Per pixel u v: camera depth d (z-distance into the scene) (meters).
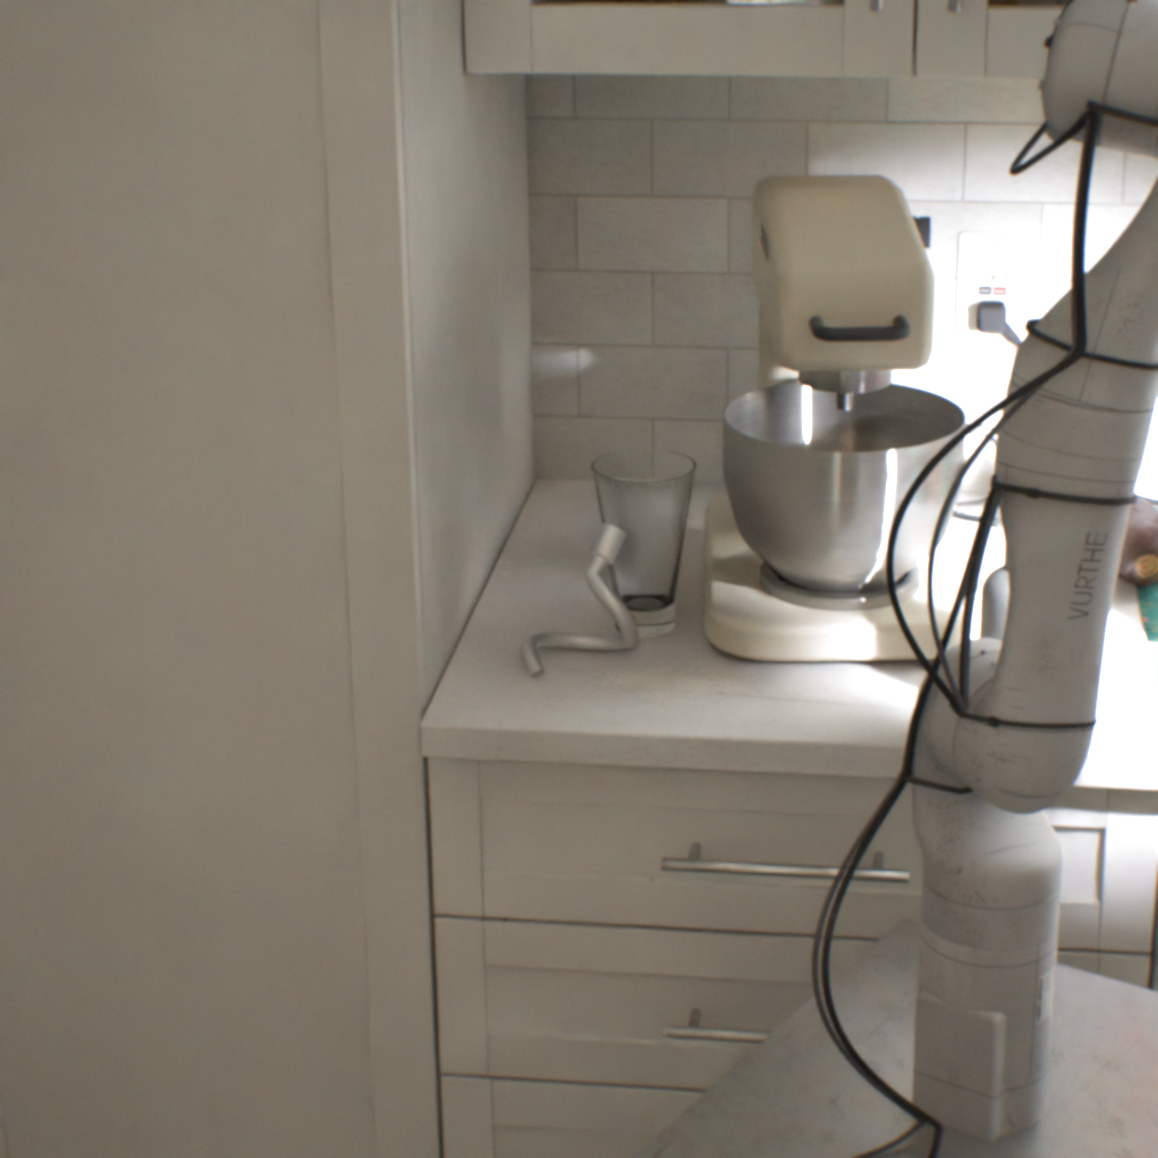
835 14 2.107
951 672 1.658
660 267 2.539
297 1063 2.237
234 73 1.927
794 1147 1.719
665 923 2.131
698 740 2.039
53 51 1.940
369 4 1.889
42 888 2.208
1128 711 2.072
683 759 2.047
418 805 2.123
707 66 2.136
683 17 2.124
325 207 1.955
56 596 2.105
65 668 2.128
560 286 2.560
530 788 2.103
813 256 2.076
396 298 1.967
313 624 2.083
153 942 2.212
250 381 2.014
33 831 2.189
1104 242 2.470
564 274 2.555
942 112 2.447
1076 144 2.441
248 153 1.948
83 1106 2.284
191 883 2.186
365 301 1.972
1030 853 1.675
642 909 2.129
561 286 2.560
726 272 2.532
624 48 2.140
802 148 2.477
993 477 1.609
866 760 2.026
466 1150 2.239
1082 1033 1.849
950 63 2.108
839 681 2.137
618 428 2.605
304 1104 2.251
